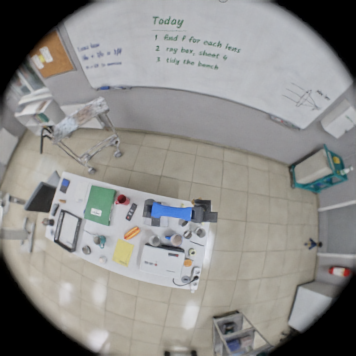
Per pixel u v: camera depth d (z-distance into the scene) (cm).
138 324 112.8
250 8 39.3
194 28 64.4
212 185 194.7
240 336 77.7
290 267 151.3
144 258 82.8
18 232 110.0
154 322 116.9
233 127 170.8
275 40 55.1
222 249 163.5
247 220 179.2
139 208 104.7
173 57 92.8
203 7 46.9
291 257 157.8
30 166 180.9
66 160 192.5
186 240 98.4
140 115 179.9
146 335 105.6
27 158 186.5
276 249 163.6
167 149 210.5
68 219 93.2
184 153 209.8
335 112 79.1
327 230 152.6
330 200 162.3
